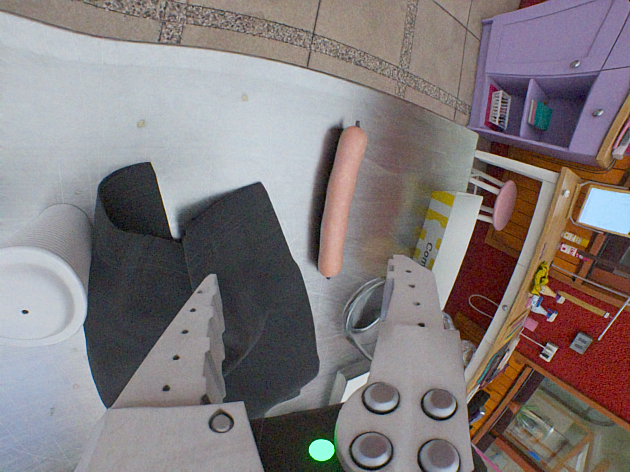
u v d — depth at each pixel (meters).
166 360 0.062
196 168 0.178
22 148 0.116
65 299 0.092
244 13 0.837
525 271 1.270
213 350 0.072
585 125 1.065
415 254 0.333
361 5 1.029
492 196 2.005
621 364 1.275
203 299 0.087
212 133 0.175
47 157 0.124
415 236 0.323
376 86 1.239
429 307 0.078
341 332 0.319
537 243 1.209
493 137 1.686
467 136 0.313
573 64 1.059
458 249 0.341
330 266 0.243
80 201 0.144
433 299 0.082
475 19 1.403
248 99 0.177
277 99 0.187
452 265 0.349
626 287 1.323
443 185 0.318
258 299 0.234
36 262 0.084
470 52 1.483
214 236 0.181
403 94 1.337
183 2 0.722
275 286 0.240
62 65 0.112
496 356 1.408
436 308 0.078
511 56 1.317
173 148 0.165
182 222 0.186
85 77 0.120
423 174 0.292
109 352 0.157
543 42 1.171
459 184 0.337
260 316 0.231
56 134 0.123
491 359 1.411
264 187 0.206
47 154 0.123
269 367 0.262
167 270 0.181
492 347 1.384
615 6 0.960
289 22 0.930
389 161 0.260
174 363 0.061
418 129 0.265
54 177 0.130
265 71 0.175
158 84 0.145
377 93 0.226
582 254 1.236
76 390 0.179
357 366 0.357
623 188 1.120
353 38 1.083
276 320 0.257
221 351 0.085
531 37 1.213
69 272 0.093
